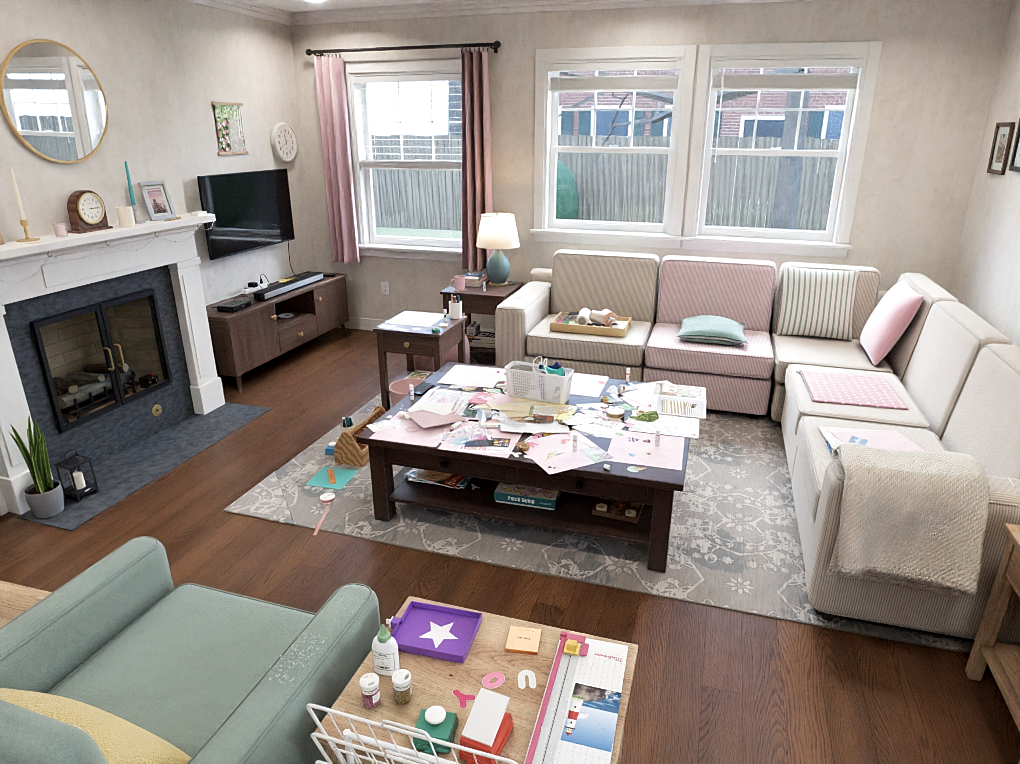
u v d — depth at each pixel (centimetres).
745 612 246.3
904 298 363.2
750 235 481.8
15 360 303.7
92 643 167.7
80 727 118.2
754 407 404.0
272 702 134.4
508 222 480.7
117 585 174.0
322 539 290.4
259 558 277.0
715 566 271.7
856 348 404.3
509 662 149.7
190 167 440.1
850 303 414.2
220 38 452.2
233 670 161.5
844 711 203.4
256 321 458.0
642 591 257.3
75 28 314.2
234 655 166.2
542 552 280.8
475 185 505.2
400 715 135.8
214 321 434.6
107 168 340.5
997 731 195.4
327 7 492.7
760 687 212.7
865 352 397.6
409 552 281.8
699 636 234.8
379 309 586.1
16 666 148.1
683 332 413.1
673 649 228.9
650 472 256.4
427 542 287.4
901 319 361.5
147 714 148.7
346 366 504.2
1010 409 239.4
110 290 349.3
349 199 548.5
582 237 509.1
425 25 490.9
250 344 454.5
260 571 268.8
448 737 126.5
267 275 529.8
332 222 555.0
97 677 158.7
